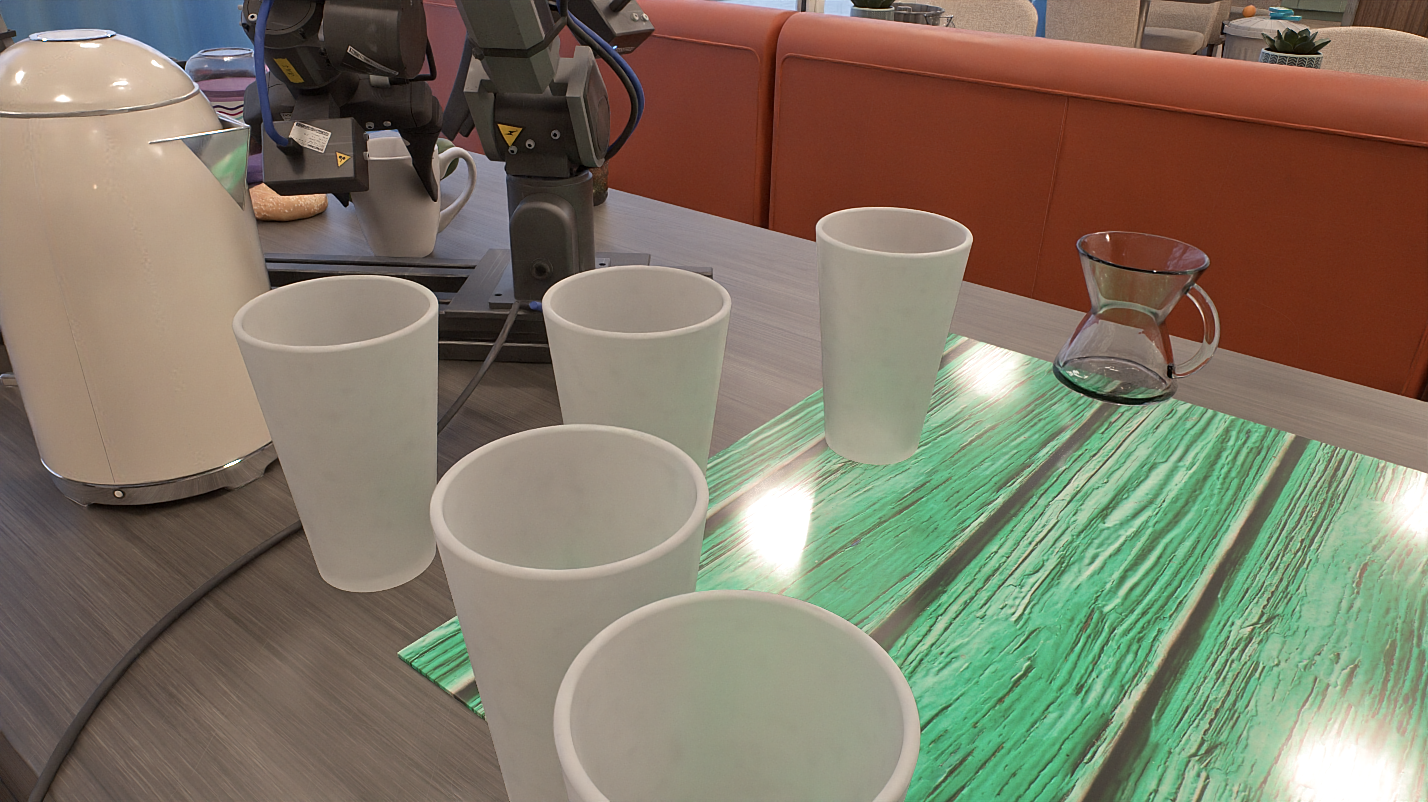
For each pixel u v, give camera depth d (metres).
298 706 0.443
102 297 0.514
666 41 1.908
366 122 0.780
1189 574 0.539
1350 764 0.424
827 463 0.633
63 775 0.407
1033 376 0.752
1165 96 1.394
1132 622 0.503
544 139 0.708
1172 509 0.595
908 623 0.499
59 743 0.415
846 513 0.584
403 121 0.783
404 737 0.429
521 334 0.754
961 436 0.668
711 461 0.632
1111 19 4.787
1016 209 1.588
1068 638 0.491
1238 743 0.433
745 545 0.554
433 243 0.964
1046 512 0.589
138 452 0.553
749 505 0.589
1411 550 0.564
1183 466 0.640
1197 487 0.618
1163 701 0.455
